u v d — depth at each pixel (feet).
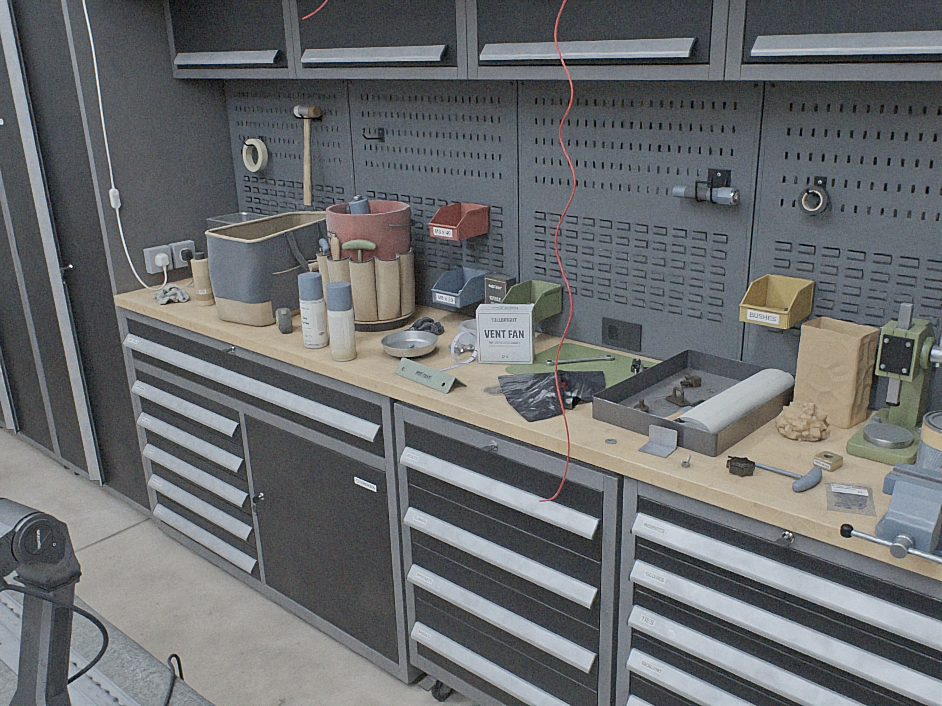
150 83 9.463
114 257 9.561
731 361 6.720
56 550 3.203
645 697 6.045
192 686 8.170
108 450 11.057
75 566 3.351
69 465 12.097
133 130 9.427
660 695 5.946
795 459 5.463
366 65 7.621
